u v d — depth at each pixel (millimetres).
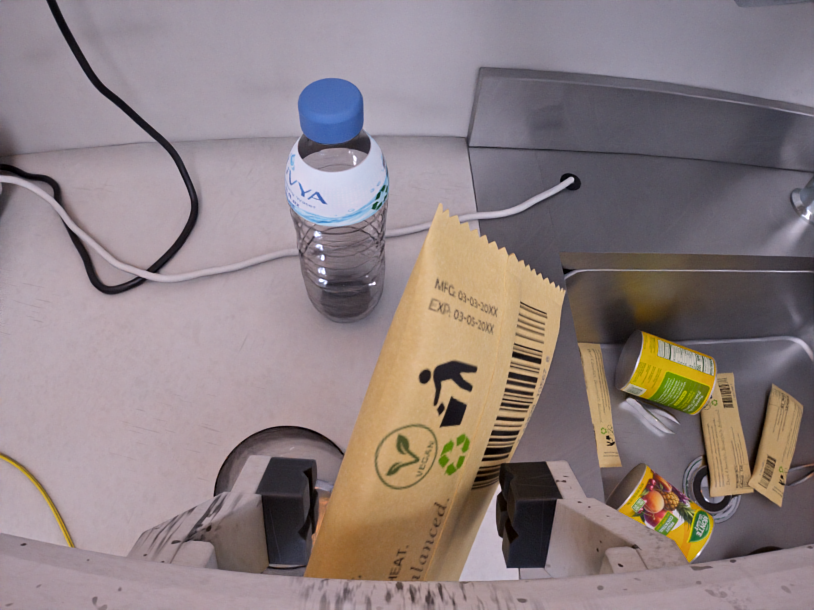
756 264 501
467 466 105
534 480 105
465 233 98
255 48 436
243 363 407
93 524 338
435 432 96
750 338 674
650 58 451
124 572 62
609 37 433
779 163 546
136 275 431
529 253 470
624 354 635
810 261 498
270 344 416
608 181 520
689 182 528
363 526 91
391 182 504
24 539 66
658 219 499
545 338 124
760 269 511
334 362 411
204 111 495
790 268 511
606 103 480
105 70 438
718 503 561
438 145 531
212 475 363
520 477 106
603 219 495
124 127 502
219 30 417
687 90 469
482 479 112
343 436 383
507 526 106
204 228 469
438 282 91
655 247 482
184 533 82
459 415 99
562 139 523
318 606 60
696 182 529
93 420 376
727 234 496
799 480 568
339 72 466
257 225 472
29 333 408
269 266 452
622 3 401
